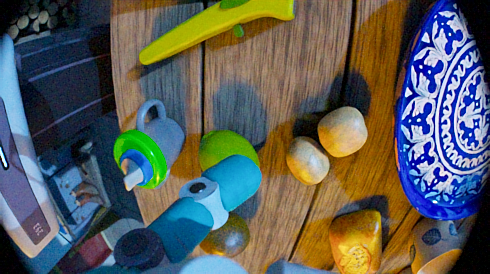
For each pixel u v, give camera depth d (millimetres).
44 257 1272
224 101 256
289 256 374
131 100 298
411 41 144
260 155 272
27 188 137
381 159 226
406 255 271
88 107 428
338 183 256
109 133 1516
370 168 234
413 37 141
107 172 1749
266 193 294
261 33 212
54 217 190
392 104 198
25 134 129
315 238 306
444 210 194
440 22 132
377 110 206
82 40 331
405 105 182
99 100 455
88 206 1958
